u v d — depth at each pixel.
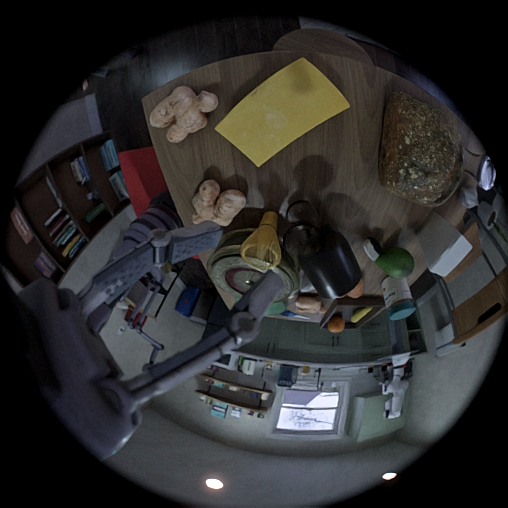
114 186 0.919
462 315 0.223
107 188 0.886
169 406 1.365
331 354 1.376
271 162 0.200
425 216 0.168
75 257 0.572
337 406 1.319
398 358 0.837
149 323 1.695
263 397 1.423
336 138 0.145
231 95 0.119
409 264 0.191
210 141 0.183
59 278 0.445
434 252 0.145
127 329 1.304
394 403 0.575
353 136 0.133
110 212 0.853
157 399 1.412
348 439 0.829
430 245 0.157
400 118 0.060
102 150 0.605
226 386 1.673
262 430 1.182
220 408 1.347
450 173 0.055
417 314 1.410
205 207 0.249
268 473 0.471
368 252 0.244
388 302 0.288
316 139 0.155
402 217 0.195
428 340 1.020
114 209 1.045
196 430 1.138
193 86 0.102
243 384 1.684
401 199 0.172
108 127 0.512
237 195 0.228
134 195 0.468
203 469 0.401
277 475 0.431
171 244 0.065
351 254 0.218
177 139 0.158
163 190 0.440
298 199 0.240
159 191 0.444
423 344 1.081
